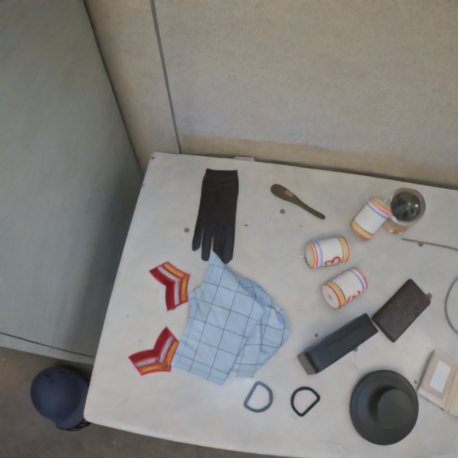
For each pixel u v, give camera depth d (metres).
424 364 0.531
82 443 1.182
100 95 0.640
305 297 0.596
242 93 0.675
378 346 0.550
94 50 0.577
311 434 0.490
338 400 0.513
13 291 0.444
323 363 0.476
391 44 0.508
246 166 0.729
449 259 0.620
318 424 0.497
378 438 0.464
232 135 0.800
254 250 0.640
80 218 0.637
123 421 0.505
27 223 0.465
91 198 0.675
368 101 0.633
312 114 0.696
